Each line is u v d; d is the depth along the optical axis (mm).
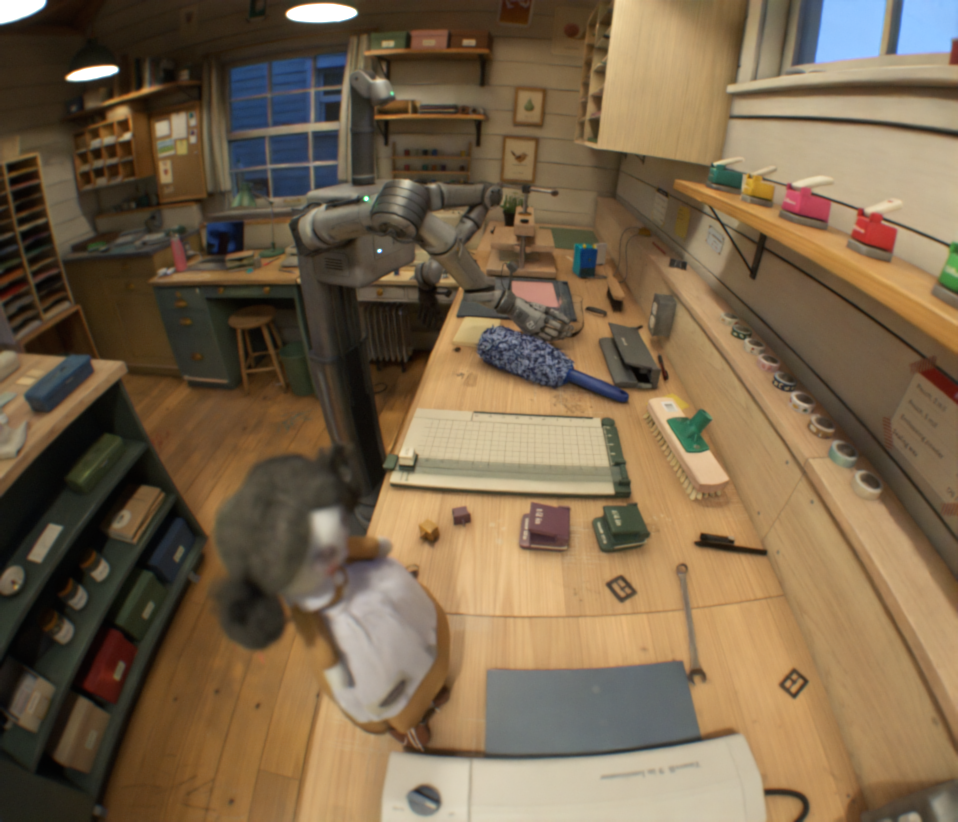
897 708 279
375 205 670
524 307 1032
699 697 400
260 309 2105
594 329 1224
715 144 988
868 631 356
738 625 486
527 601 504
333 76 3322
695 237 1199
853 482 464
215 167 1930
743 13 799
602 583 538
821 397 637
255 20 1552
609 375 1012
